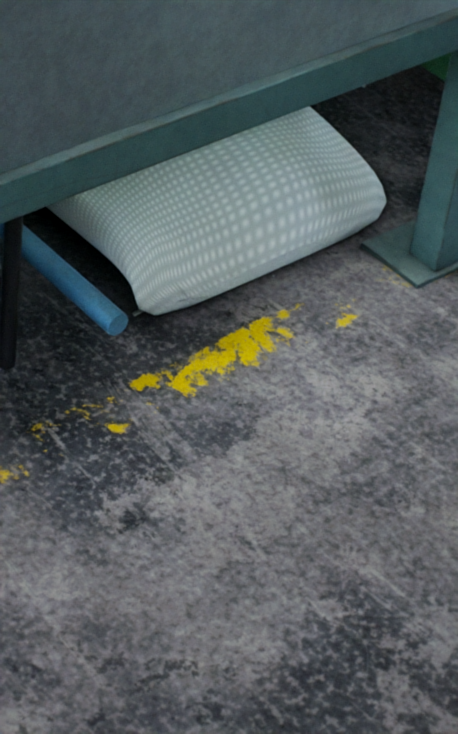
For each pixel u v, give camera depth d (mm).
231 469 1672
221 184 1850
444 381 1796
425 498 1667
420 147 2114
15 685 1457
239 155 1873
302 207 1893
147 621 1522
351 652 1517
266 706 1465
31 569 1554
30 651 1486
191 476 1660
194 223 1823
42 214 1944
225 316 1842
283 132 1917
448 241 1904
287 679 1489
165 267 1800
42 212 1947
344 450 1706
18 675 1465
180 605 1539
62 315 1818
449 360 1822
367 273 1919
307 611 1548
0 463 1649
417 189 2048
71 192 1491
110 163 1502
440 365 1815
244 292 1874
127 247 1797
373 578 1584
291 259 1903
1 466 1646
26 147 1445
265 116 1601
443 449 1720
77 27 1409
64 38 1407
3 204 1446
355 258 1937
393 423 1742
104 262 1891
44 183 1464
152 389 1746
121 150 1503
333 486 1667
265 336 1823
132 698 1459
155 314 1807
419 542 1623
